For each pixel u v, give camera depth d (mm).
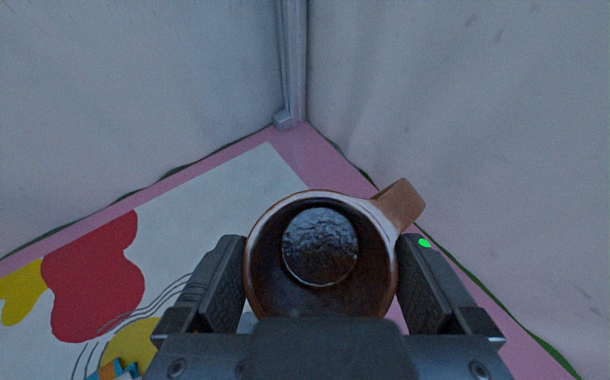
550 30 183
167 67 352
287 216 183
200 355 60
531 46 196
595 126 189
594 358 309
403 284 110
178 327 72
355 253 192
